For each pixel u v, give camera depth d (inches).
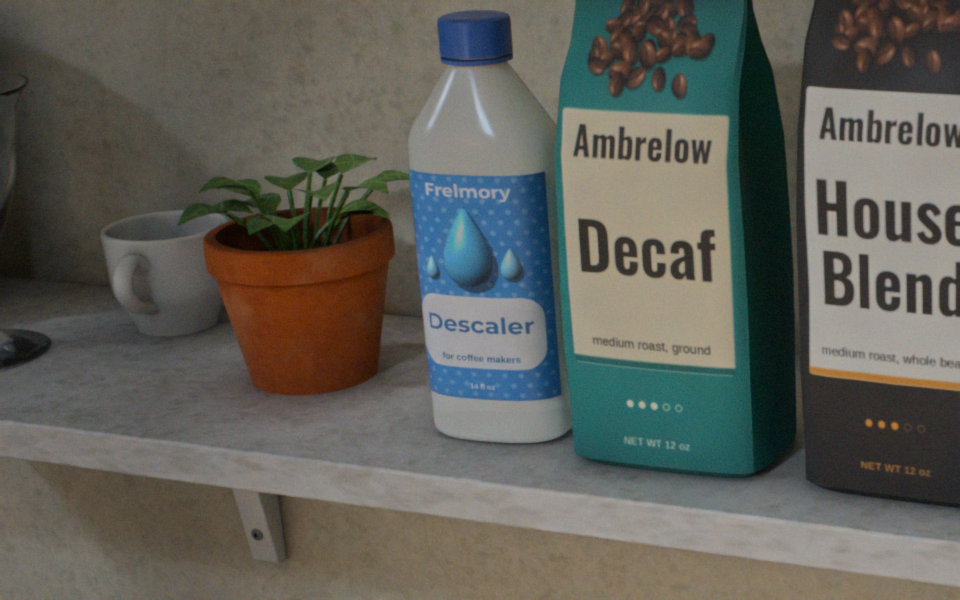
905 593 41.25
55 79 44.57
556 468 34.71
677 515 33.05
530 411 35.48
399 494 34.91
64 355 41.15
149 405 38.20
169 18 42.99
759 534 32.61
